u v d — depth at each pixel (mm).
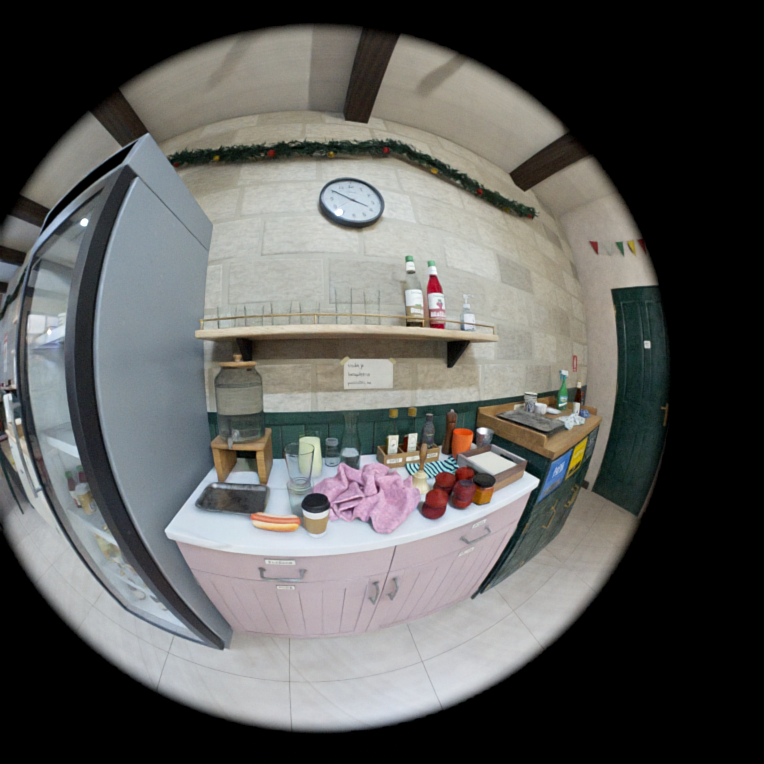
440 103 415
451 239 860
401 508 492
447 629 429
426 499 472
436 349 906
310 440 758
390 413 794
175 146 671
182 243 561
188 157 637
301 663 364
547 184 601
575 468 502
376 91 423
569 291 955
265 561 420
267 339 830
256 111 658
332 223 824
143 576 265
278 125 720
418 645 388
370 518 502
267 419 874
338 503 581
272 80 371
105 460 278
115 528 249
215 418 860
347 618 485
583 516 557
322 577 438
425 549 452
